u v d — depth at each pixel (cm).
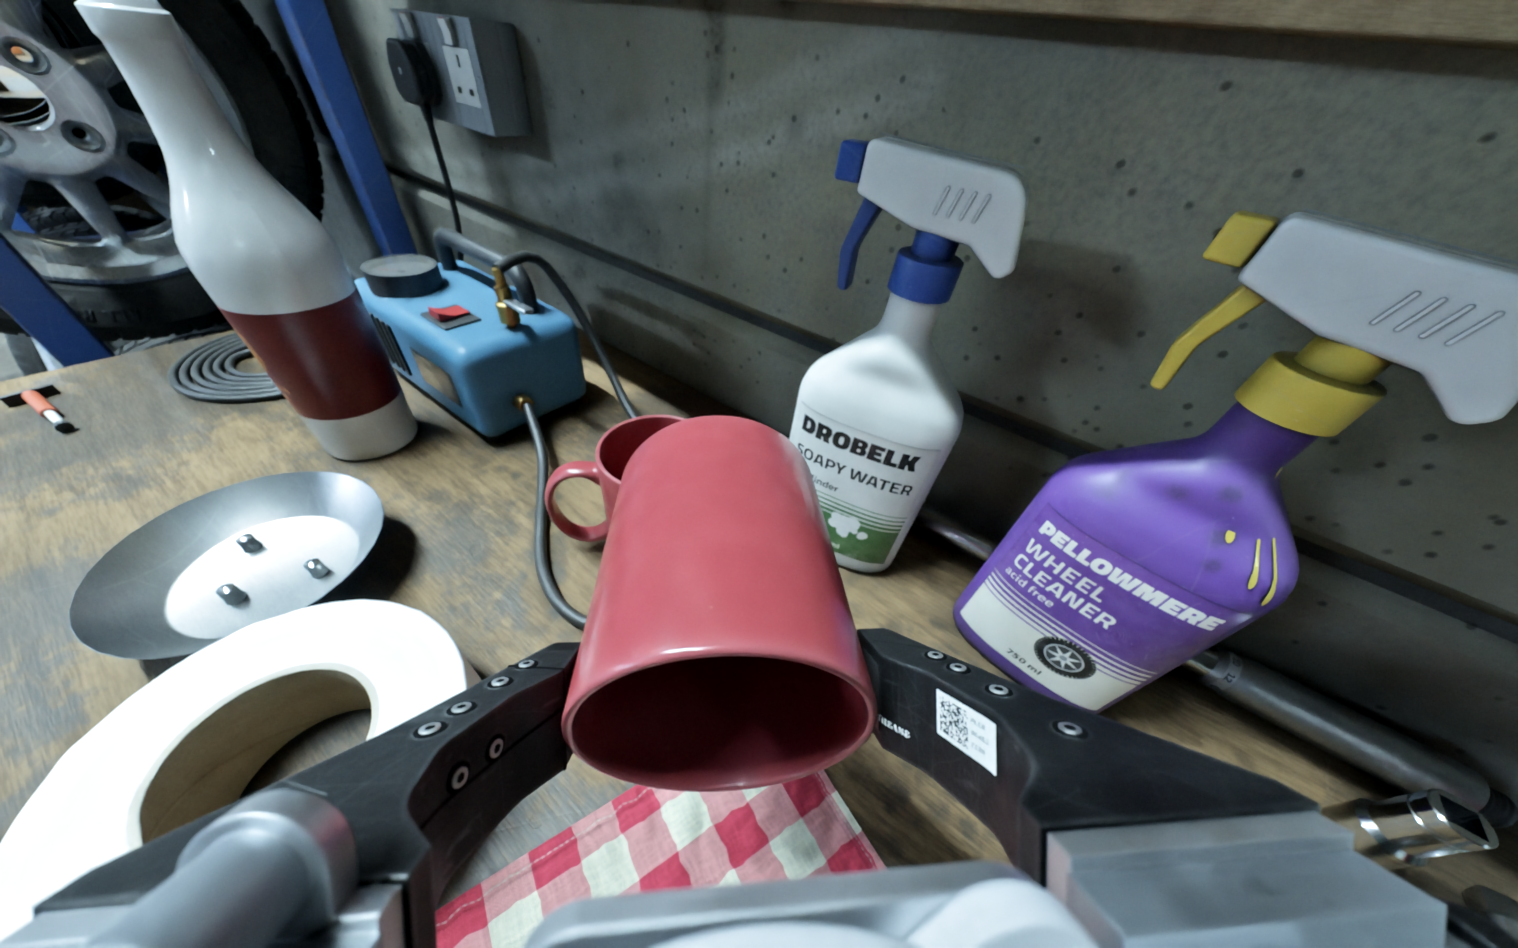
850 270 25.3
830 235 35.9
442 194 69.7
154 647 25.1
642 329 55.5
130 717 20.2
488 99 45.1
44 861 16.7
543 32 42.5
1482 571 24.1
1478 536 23.6
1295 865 5.8
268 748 23.6
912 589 36.0
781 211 37.3
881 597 35.1
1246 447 18.8
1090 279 27.7
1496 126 17.9
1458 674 26.7
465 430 44.7
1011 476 36.9
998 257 21.3
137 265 66.9
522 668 11.5
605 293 56.3
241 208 27.9
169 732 19.9
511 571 33.7
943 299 23.6
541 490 38.1
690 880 22.0
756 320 45.9
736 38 32.8
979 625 31.2
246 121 68.1
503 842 22.5
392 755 8.0
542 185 53.2
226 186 27.4
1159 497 21.1
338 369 34.8
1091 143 24.8
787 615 10.2
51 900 5.3
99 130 59.8
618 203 47.6
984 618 30.7
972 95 26.7
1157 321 26.8
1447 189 19.2
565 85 44.0
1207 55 21.1
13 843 17.0
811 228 36.5
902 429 27.0
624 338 58.5
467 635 29.8
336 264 32.6
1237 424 18.9
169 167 26.7
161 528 29.9
